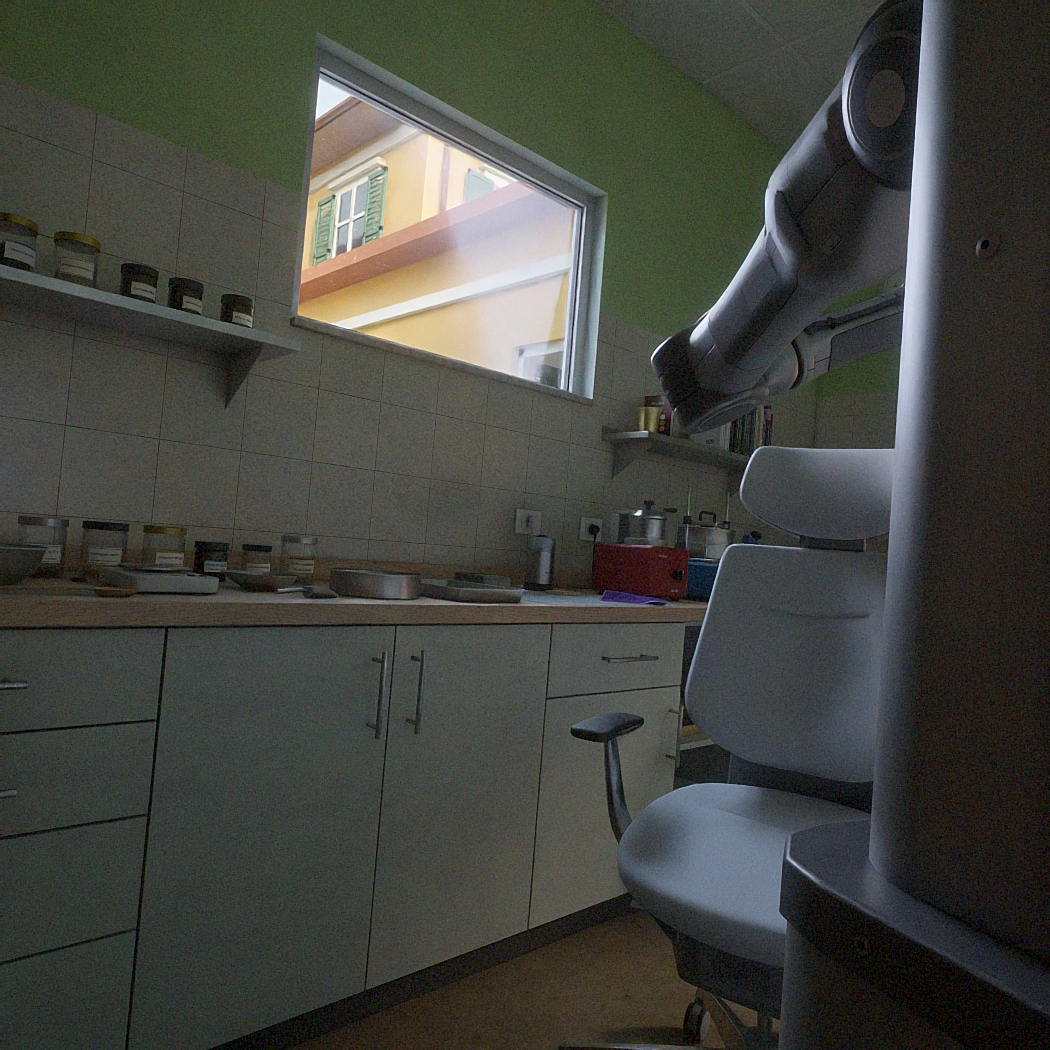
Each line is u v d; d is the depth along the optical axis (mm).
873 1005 176
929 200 202
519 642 1844
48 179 1716
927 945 164
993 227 183
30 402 1705
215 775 1364
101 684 1237
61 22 1724
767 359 760
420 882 1669
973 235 187
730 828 1418
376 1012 1687
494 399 2602
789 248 588
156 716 1295
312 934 1500
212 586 1443
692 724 2480
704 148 3361
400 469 2359
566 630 1951
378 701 1540
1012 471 174
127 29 1815
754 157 3628
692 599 2758
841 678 1540
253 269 2034
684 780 2889
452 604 1685
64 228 1740
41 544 1517
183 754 1326
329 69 2228
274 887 1444
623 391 3046
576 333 2946
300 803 1475
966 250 189
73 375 1760
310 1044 1569
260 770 1419
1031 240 174
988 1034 150
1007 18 184
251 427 2042
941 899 180
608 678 2065
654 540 2499
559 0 2751
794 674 1592
